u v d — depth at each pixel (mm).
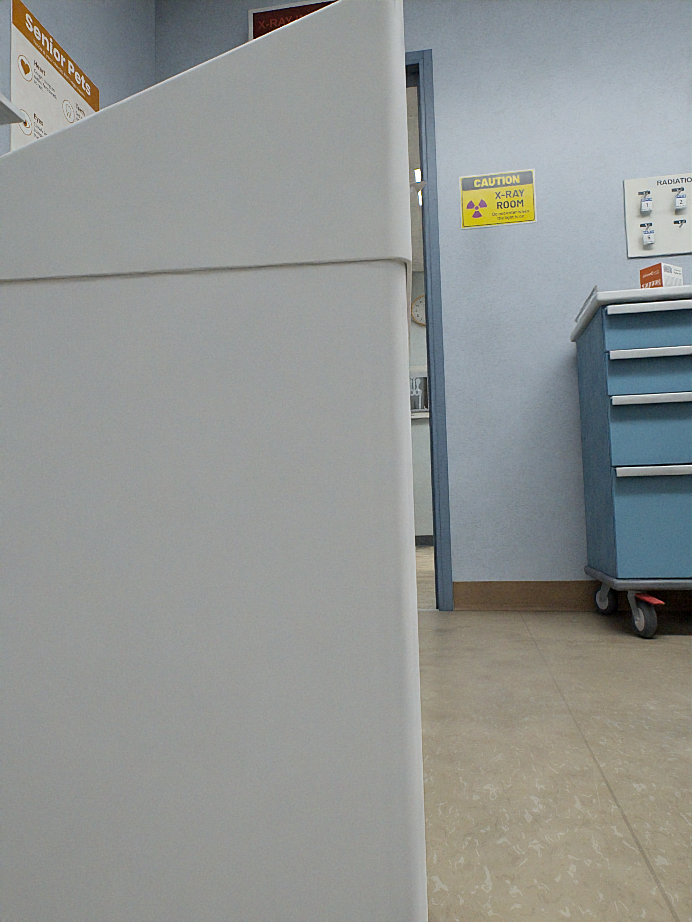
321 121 355
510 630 2031
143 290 361
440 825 800
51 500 358
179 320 358
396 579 339
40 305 366
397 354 347
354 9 357
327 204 352
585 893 653
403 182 353
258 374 353
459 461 2479
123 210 361
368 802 333
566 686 1393
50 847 346
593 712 1215
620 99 2462
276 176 355
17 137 1880
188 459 353
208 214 357
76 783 347
